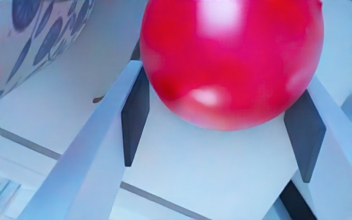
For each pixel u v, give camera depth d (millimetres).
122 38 121
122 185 143
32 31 61
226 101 78
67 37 97
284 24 72
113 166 82
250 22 70
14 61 59
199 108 82
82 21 107
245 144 138
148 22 84
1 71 55
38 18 61
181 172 142
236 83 75
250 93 76
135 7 118
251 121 85
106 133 74
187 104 83
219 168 142
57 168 63
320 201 81
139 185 143
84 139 72
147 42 85
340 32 124
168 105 92
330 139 78
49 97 128
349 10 121
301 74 78
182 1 75
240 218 151
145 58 88
